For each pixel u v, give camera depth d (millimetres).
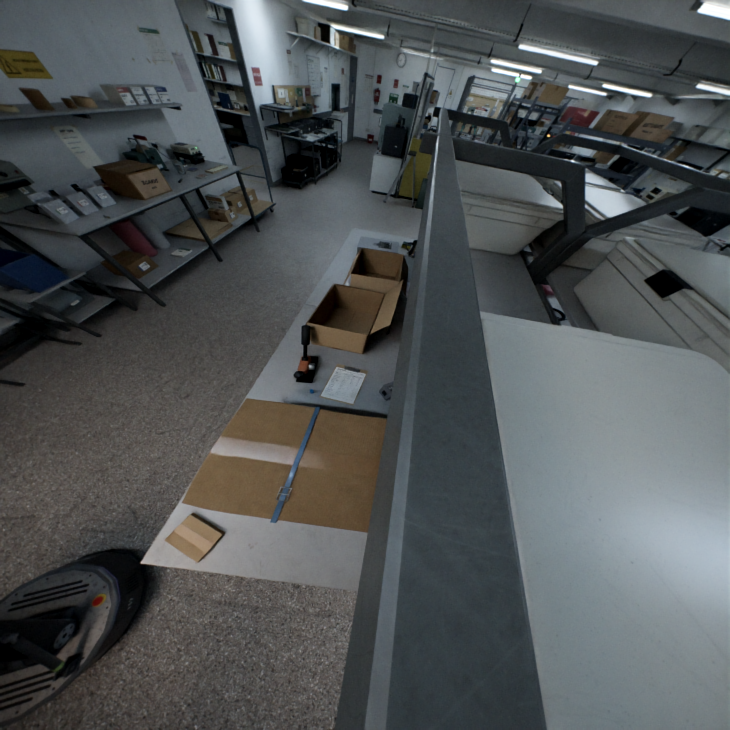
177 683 968
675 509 175
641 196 4783
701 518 174
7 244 1525
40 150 1642
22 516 1218
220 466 507
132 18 1956
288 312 2443
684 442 215
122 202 1795
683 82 3885
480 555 55
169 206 2718
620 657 123
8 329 1786
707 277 485
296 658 1049
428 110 7850
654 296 499
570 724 107
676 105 4953
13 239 1650
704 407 247
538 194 745
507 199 675
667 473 193
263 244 3222
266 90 3684
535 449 191
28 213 1537
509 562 55
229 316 2296
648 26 2059
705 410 244
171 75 2353
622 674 119
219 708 945
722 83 3029
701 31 2017
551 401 224
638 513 170
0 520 1198
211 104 2855
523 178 872
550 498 168
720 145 3780
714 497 185
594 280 671
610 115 2788
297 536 625
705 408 246
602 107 7154
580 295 710
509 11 3505
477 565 54
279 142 4395
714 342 390
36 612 896
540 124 4391
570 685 115
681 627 134
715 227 3599
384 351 1082
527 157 525
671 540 162
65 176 1795
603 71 5494
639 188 5146
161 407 1661
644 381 260
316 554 607
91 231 1566
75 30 1684
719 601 144
